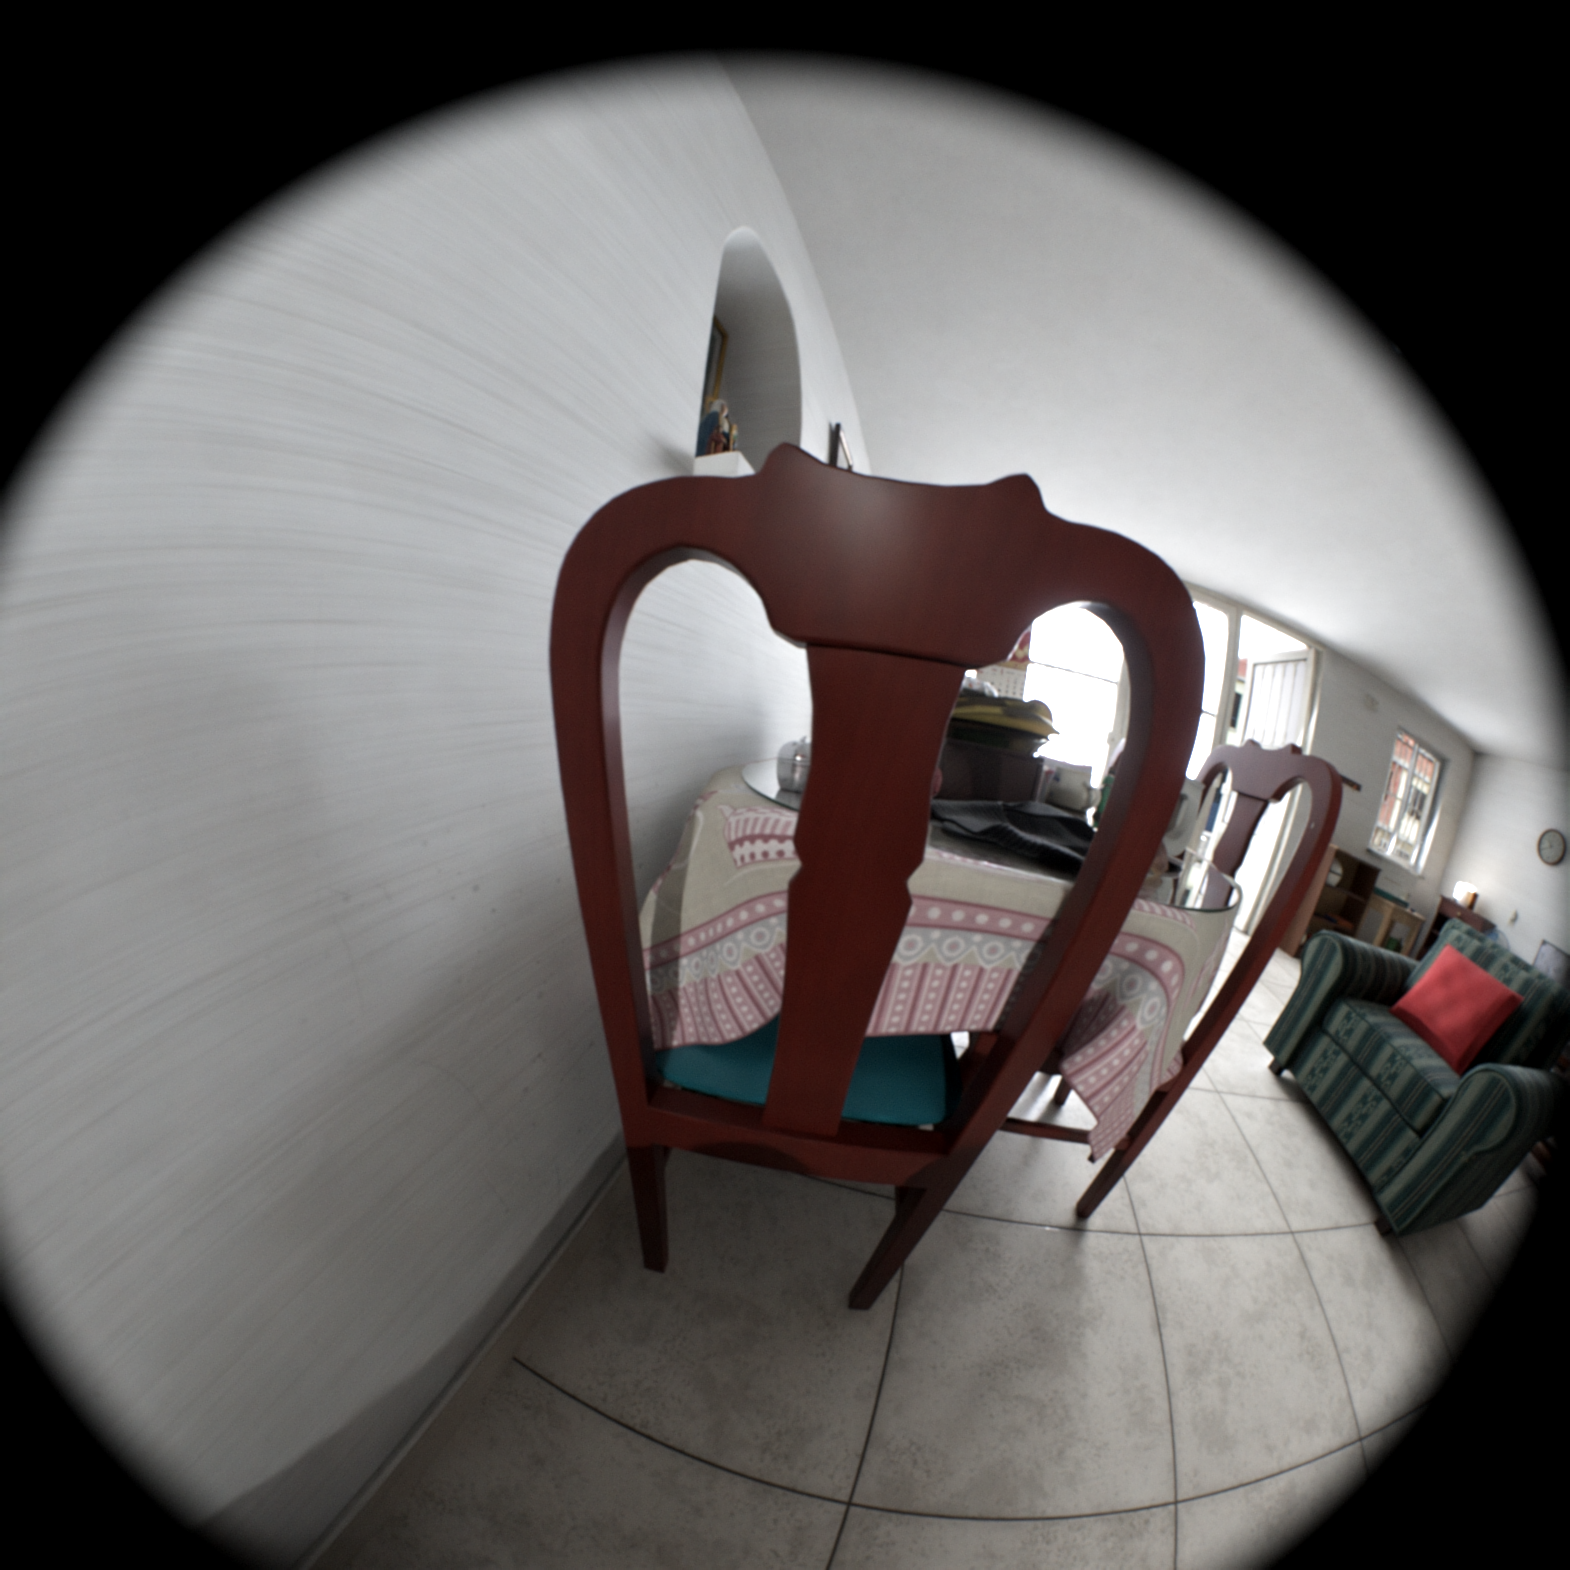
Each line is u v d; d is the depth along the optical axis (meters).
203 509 0.068
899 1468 0.290
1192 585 1.580
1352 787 1.383
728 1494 0.267
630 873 0.328
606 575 0.201
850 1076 0.372
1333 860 1.530
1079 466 1.097
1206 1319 0.350
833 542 0.174
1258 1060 0.994
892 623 0.190
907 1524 0.207
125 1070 0.084
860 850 0.268
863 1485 0.273
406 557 0.198
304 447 0.098
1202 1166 0.682
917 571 0.173
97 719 0.060
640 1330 0.496
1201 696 0.159
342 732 0.203
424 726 0.262
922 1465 0.289
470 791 0.319
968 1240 0.652
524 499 0.261
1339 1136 0.512
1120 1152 0.586
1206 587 1.530
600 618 0.215
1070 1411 0.307
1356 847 1.477
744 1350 0.481
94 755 0.063
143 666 0.075
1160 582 0.137
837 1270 0.617
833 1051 0.360
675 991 0.503
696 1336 0.498
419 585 0.216
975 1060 0.609
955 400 0.966
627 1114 0.448
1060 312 0.396
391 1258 0.259
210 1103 0.135
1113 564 0.142
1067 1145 0.838
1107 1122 0.372
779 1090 0.398
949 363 0.775
